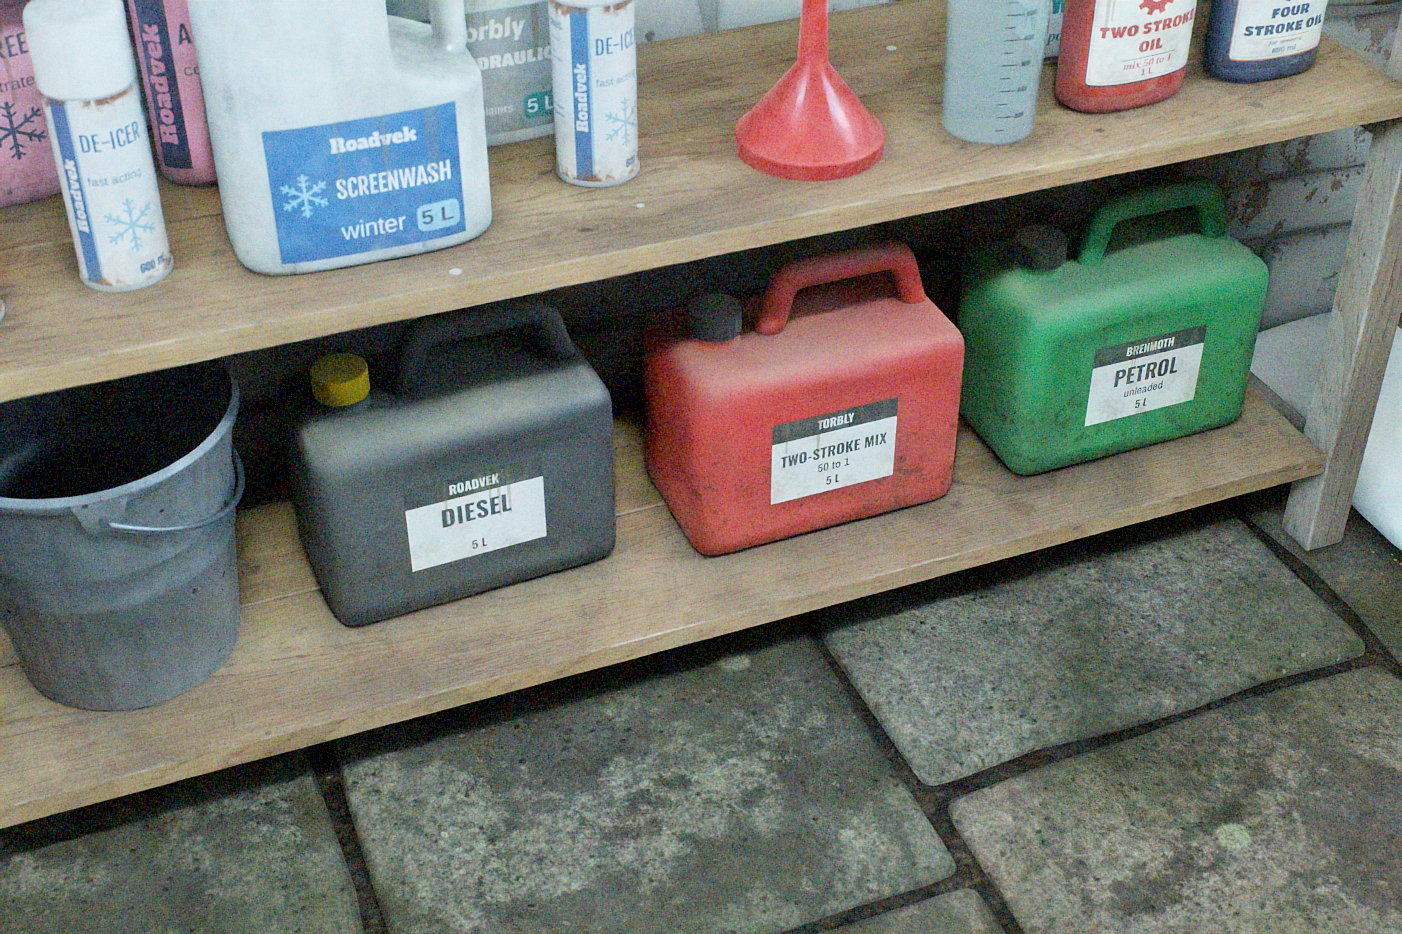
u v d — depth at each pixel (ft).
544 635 5.224
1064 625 5.852
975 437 5.983
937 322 5.383
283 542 5.558
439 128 4.272
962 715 5.533
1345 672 5.702
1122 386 5.703
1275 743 5.439
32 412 5.075
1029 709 5.554
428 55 4.297
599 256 4.453
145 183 4.224
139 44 4.523
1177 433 5.906
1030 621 5.866
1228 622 5.861
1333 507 6.053
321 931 4.889
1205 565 6.086
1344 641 5.794
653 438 5.584
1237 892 4.991
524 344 5.292
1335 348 5.755
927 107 5.085
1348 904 4.954
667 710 5.558
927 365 5.338
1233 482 5.803
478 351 5.263
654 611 5.306
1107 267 5.631
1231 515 6.304
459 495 5.105
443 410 5.030
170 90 4.560
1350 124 5.136
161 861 5.081
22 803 4.721
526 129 4.895
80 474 5.229
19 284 4.345
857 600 5.951
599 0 4.428
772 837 5.158
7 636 5.222
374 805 5.256
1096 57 4.940
